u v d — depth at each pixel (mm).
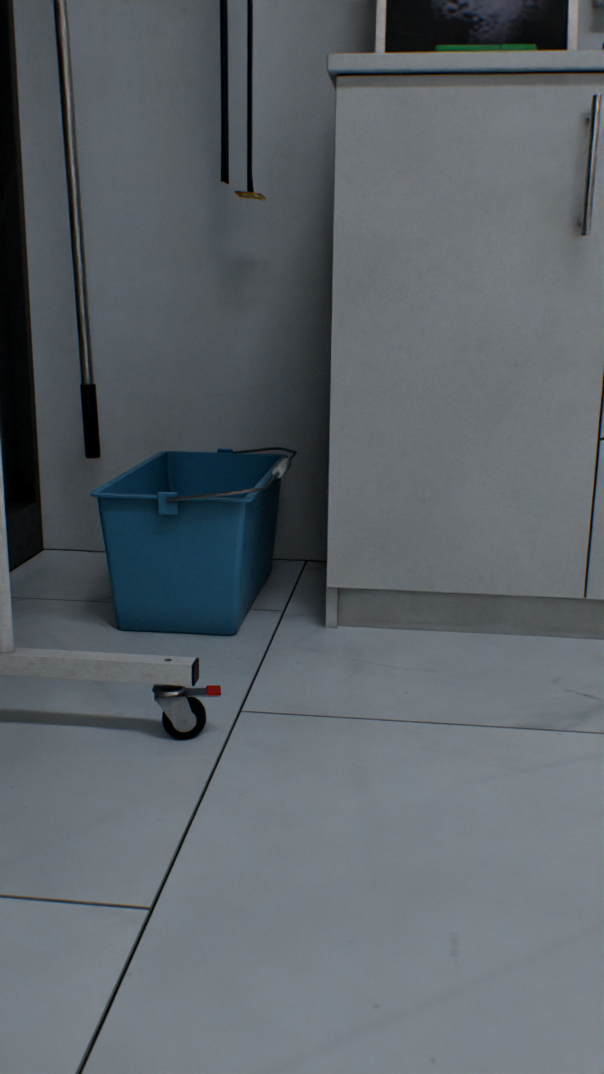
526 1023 686
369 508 1426
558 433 1368
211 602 1441
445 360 1361
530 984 725
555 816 962
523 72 1266
